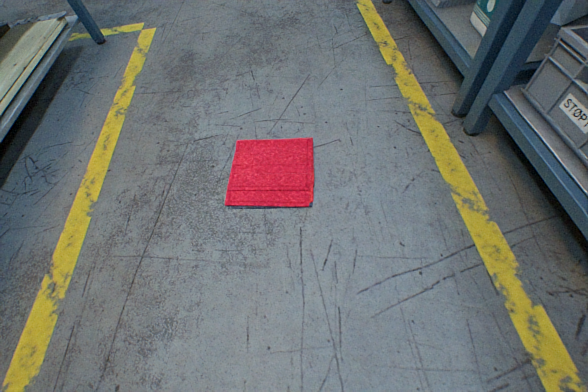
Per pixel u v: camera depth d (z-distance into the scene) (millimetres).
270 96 1078
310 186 818
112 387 597
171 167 924
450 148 869
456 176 811
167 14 1548
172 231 793
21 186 938
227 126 1007
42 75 1091
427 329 606
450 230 724
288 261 717
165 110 1088
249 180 838
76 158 988
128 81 1220
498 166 818
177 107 1091
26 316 697
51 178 946
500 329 594
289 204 797
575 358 555
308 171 838
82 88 1224
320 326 628
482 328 597
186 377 596
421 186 803
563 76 618
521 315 604
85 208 863
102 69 1294
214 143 967
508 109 716
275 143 907
